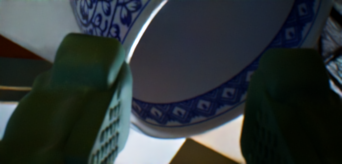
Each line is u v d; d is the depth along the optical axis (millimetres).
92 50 145
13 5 241
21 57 1564
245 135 153
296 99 139
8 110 437
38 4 246
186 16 254
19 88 456
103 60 143
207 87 235
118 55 148
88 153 123
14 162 121
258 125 147
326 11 213
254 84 147
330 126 133
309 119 133
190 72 240
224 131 370
